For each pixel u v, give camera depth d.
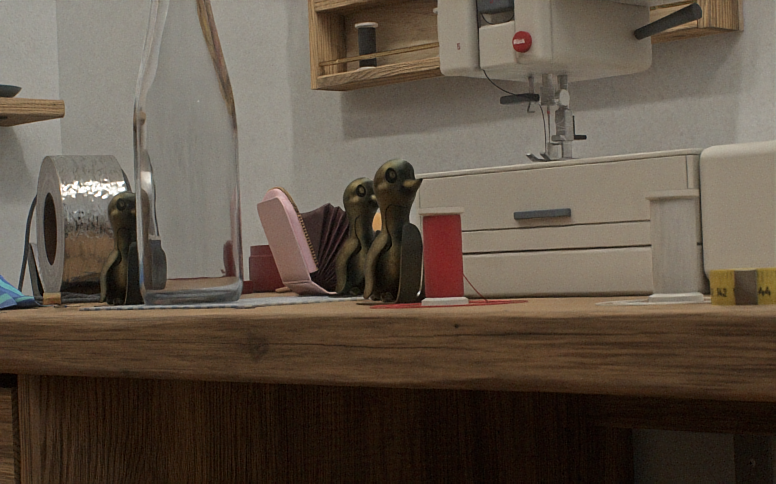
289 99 2.028
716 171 0.914
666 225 0.805
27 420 1.143
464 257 1.054
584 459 1.565
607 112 1.675
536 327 0.769
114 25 2.291
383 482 1.375
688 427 1.485
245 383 1.273
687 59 1.603
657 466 1.639
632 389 0.732
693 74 1.598
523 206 1.017
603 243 0.972
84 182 1.529
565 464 1.545
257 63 2.070
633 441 1.660
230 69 2.109
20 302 1.321
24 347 1.088
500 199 1.030
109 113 2.304
